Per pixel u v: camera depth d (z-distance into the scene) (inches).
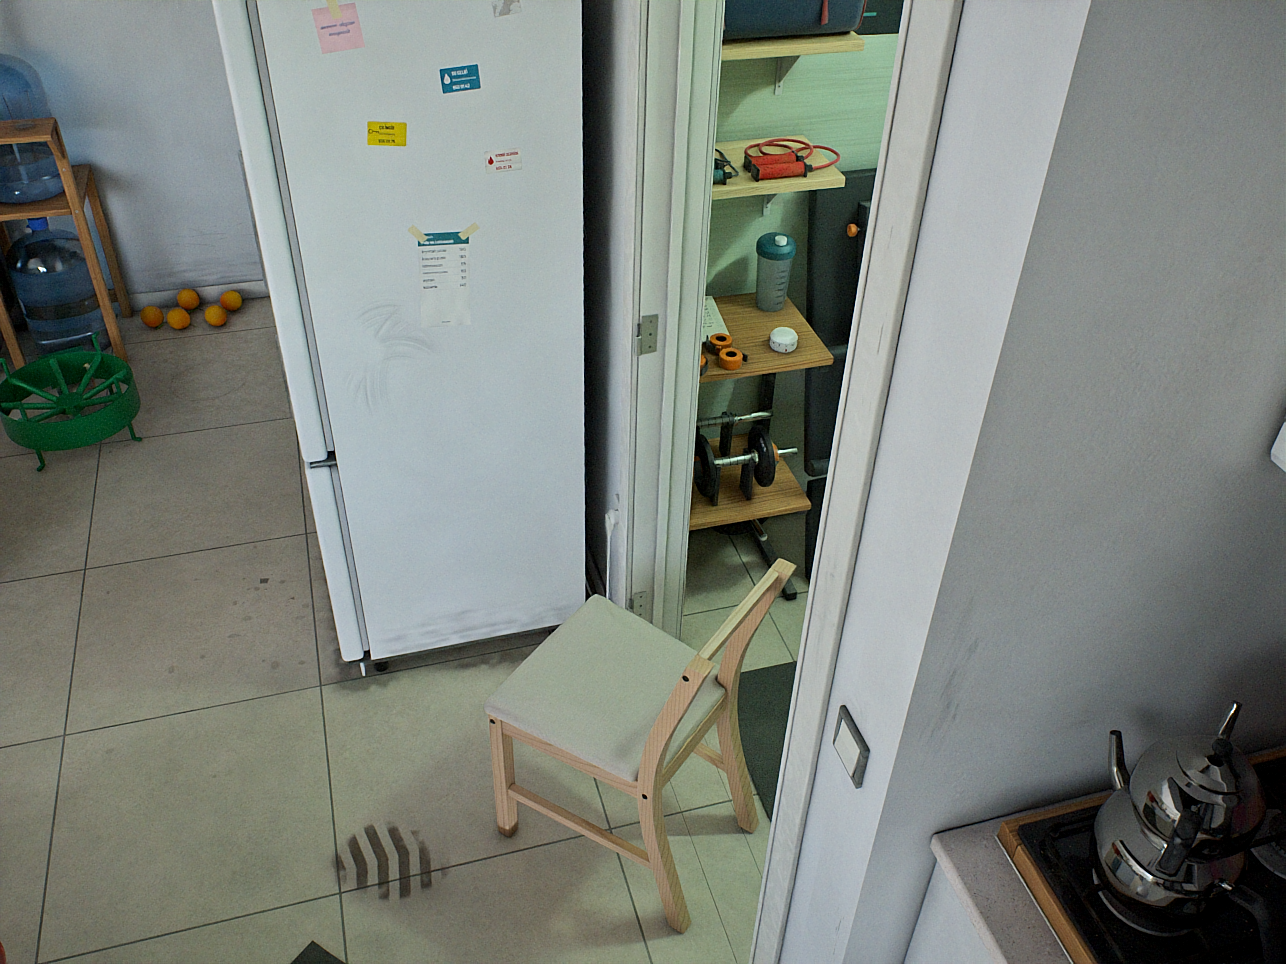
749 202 110.77
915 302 47.77
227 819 102.30
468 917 95.74
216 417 149.20
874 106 108.38
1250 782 51.32
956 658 53.21
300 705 112.63
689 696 77.70
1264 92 38.47
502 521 107.24
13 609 121.39
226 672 115.60
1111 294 42.06
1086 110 36.84
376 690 114.43
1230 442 49.37
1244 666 61.39
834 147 109.81
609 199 95.25
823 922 71.15
